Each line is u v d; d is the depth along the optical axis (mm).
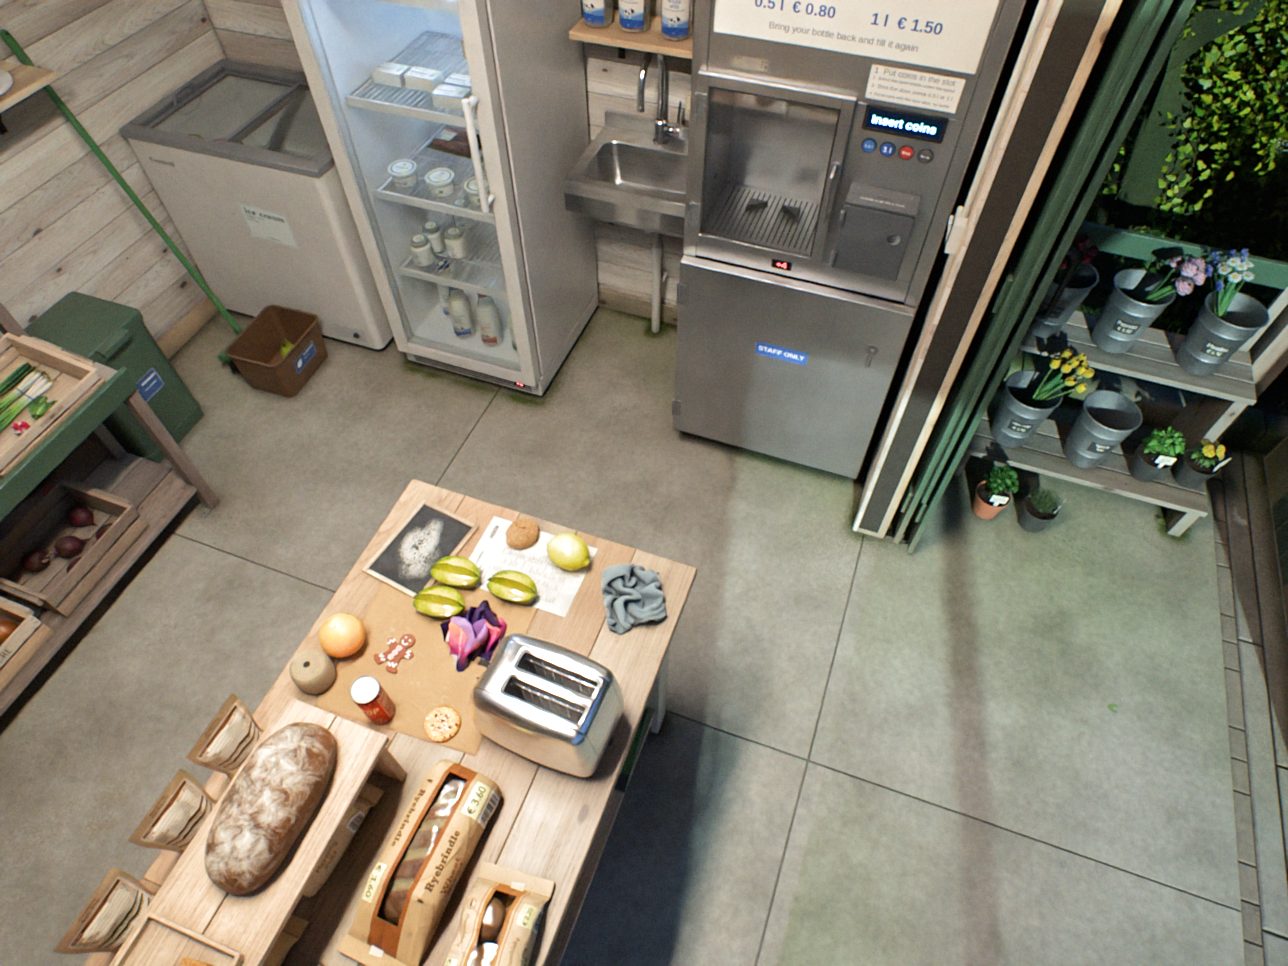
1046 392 2562
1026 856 2087
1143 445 2633
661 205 2472
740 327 2380
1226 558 2651
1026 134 1535
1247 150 2766
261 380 3062
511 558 1710
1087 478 2656
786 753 2266
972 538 2698
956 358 2012
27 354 2231
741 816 2157
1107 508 2771
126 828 2139
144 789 2203
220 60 3036
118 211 2856
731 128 2244
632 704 1512
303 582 2607
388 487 2842
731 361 2503
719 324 2401
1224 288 2341
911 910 2013
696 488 2833
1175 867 2067
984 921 1995
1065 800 2173
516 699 1323
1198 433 2689
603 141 2669
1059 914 2003
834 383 2419
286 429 3012
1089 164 1500
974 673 2403
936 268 2392
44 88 2436
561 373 3183
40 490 2669
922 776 2217
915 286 2098
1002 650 2448
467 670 1555
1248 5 2587
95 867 2080
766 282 2217
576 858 1347
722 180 2328
